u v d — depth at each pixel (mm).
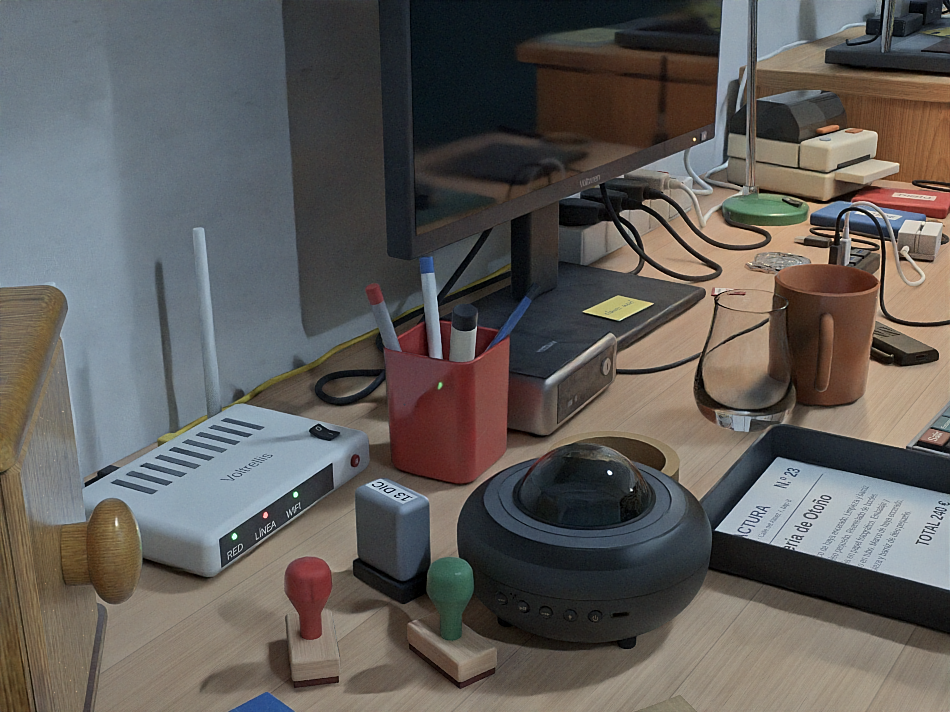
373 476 926
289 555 822
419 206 977
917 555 798
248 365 1082
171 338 1000
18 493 518
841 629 738
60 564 601
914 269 1367
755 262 1376
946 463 875
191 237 997
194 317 1017
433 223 996
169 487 838
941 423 956
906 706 671
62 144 877
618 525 706
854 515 847
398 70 934
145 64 926
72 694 608
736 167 1694
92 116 894
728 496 862
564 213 1383
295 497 847
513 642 729
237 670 707
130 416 979
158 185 958
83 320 922
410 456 917
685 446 967
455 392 879
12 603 515
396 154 958
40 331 608
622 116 1210
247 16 1003
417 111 952
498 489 750
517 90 1055
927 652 716
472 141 1017
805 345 1017
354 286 1186
